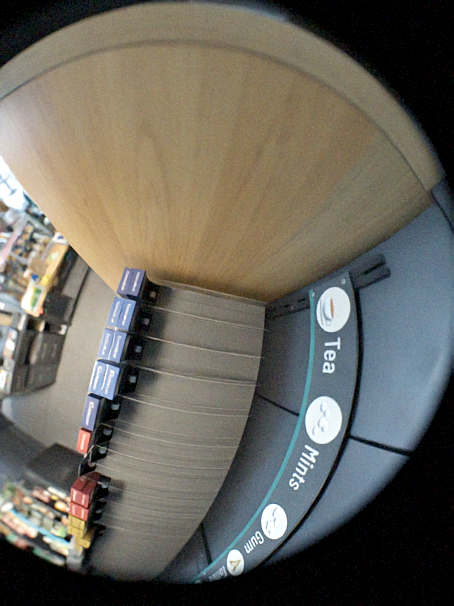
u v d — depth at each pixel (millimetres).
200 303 379
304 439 111
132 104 78
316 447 85
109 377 243
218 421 276
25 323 1302
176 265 327
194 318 367
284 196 120
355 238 113
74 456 1306
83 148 120
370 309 101
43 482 660
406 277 51
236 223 178
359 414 63
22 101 59
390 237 73
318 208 112
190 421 279
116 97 73
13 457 847
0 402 1492
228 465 223
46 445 1434
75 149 121
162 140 107
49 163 137
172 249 274
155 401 299
